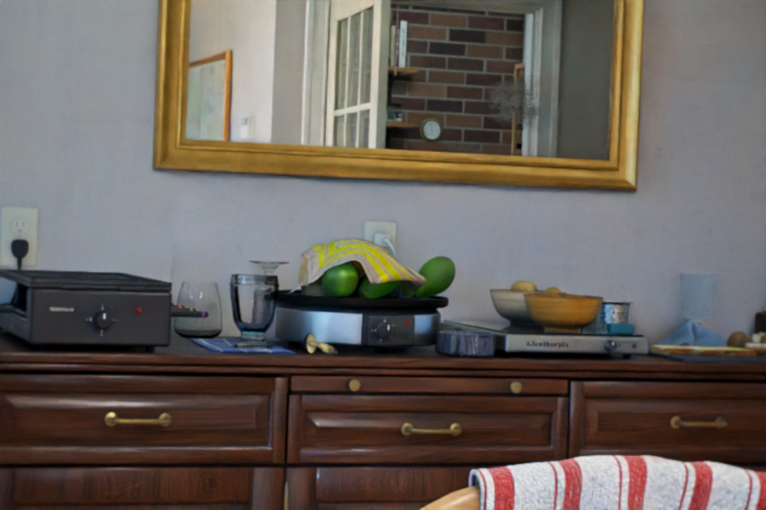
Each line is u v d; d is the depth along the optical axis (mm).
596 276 4027
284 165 3778
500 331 3495
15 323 3360
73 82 3675
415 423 3367
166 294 3229
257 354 3285
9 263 3642
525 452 3428
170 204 3740
